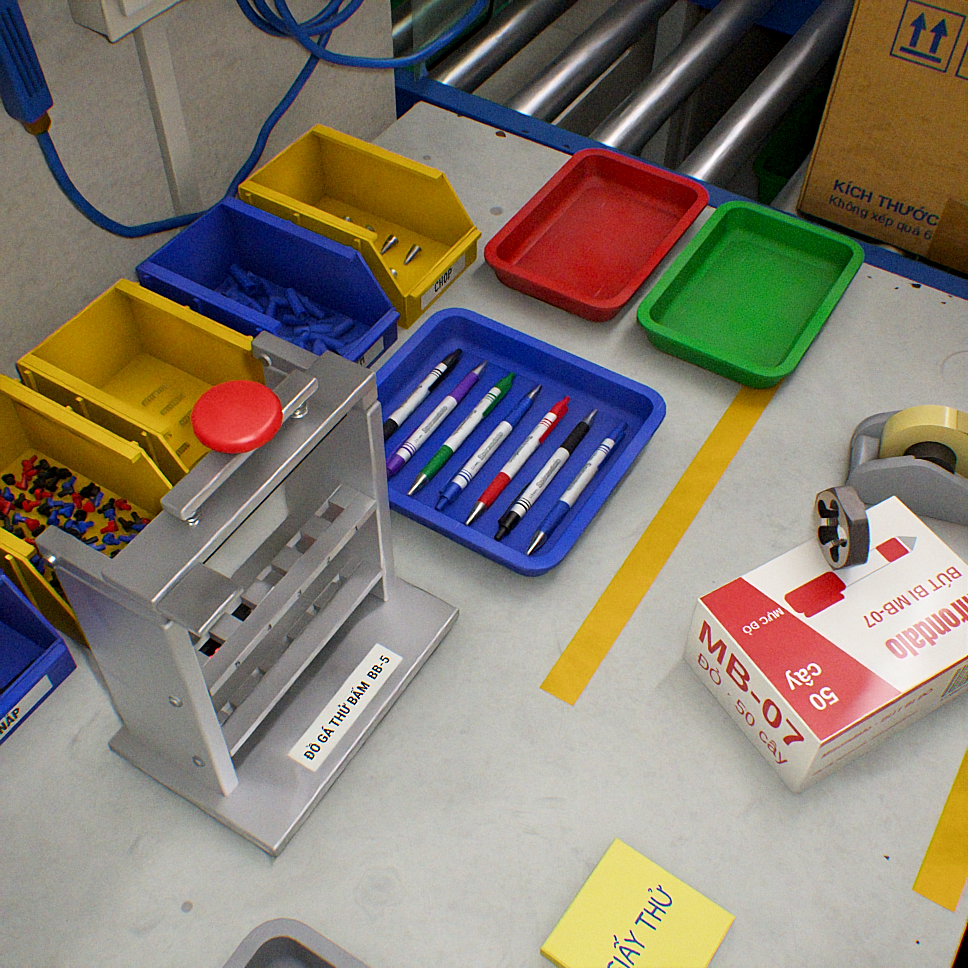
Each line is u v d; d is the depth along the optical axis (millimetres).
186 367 893
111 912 639
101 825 671
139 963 622
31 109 732
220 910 641
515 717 718
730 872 658
